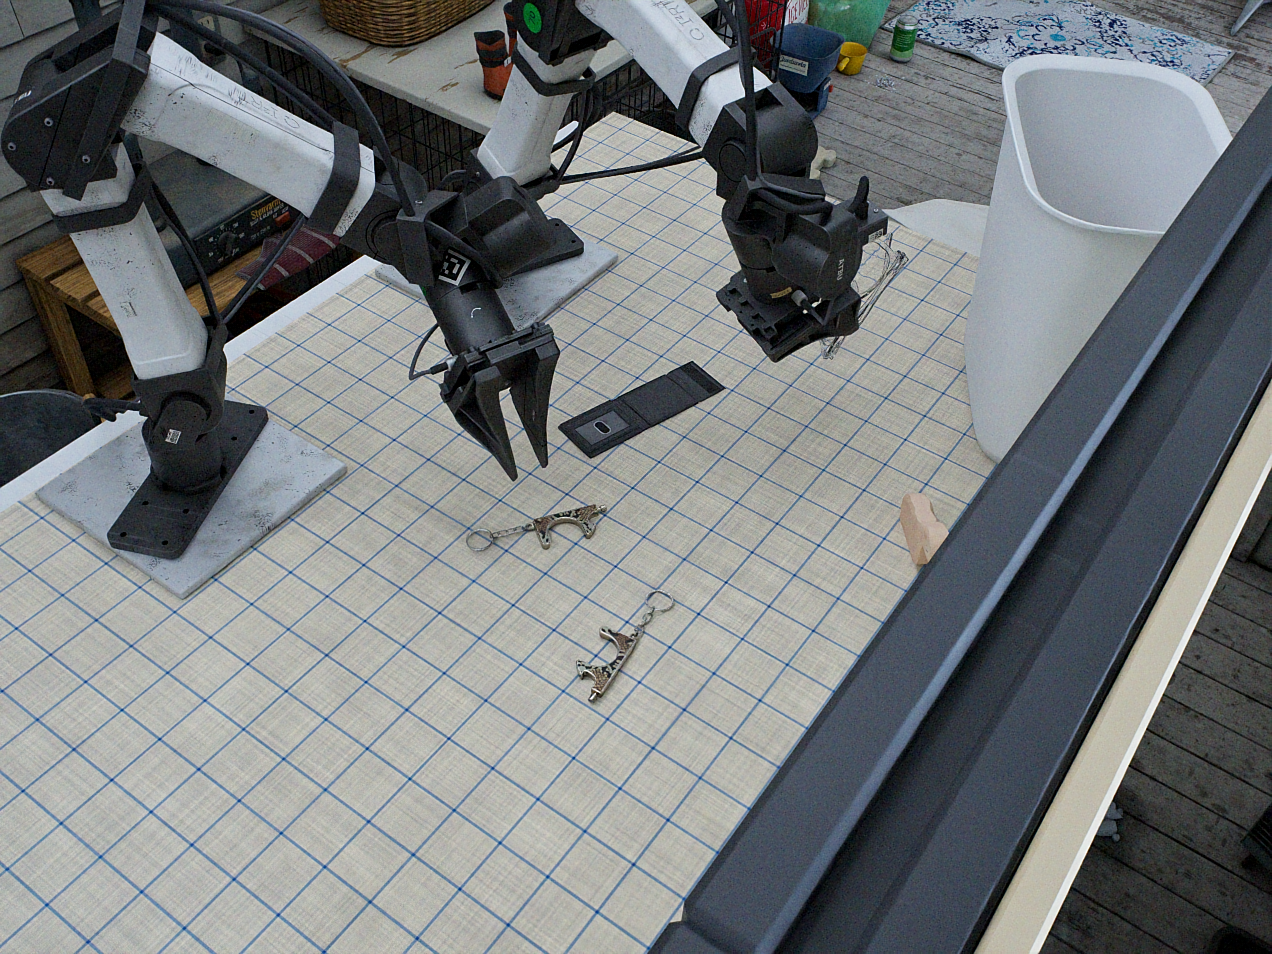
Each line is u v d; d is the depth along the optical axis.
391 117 2.620
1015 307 1.101
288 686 1.011
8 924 0.860
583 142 1.644
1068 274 1.033
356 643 1.045
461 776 0.959
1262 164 0.262
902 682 0.162
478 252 0.986
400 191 0.933
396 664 1.031
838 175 3.115
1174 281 0.230
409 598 1.082
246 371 1.285
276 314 1.359
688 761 0.978
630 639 1.051
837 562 1.135
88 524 1.111
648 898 0.895
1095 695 0.162
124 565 1.093
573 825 0.934
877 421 1.275
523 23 1.102
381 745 0.975
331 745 0.973
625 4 1.019
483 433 1.066
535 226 0.999
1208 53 3.688
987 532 0.182
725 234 1.505
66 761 0.953
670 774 0.969
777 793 0.149
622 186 1.571
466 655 1.041
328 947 0.859
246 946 0.857
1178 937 1.724
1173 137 1.182
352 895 0.887
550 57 1.113
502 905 0.886
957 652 0.167
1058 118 1.219
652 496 1.184
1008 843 0.146
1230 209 0.249
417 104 2.030
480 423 1.045
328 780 0.951
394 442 1.220
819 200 1.010
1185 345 0.227
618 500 1.178
